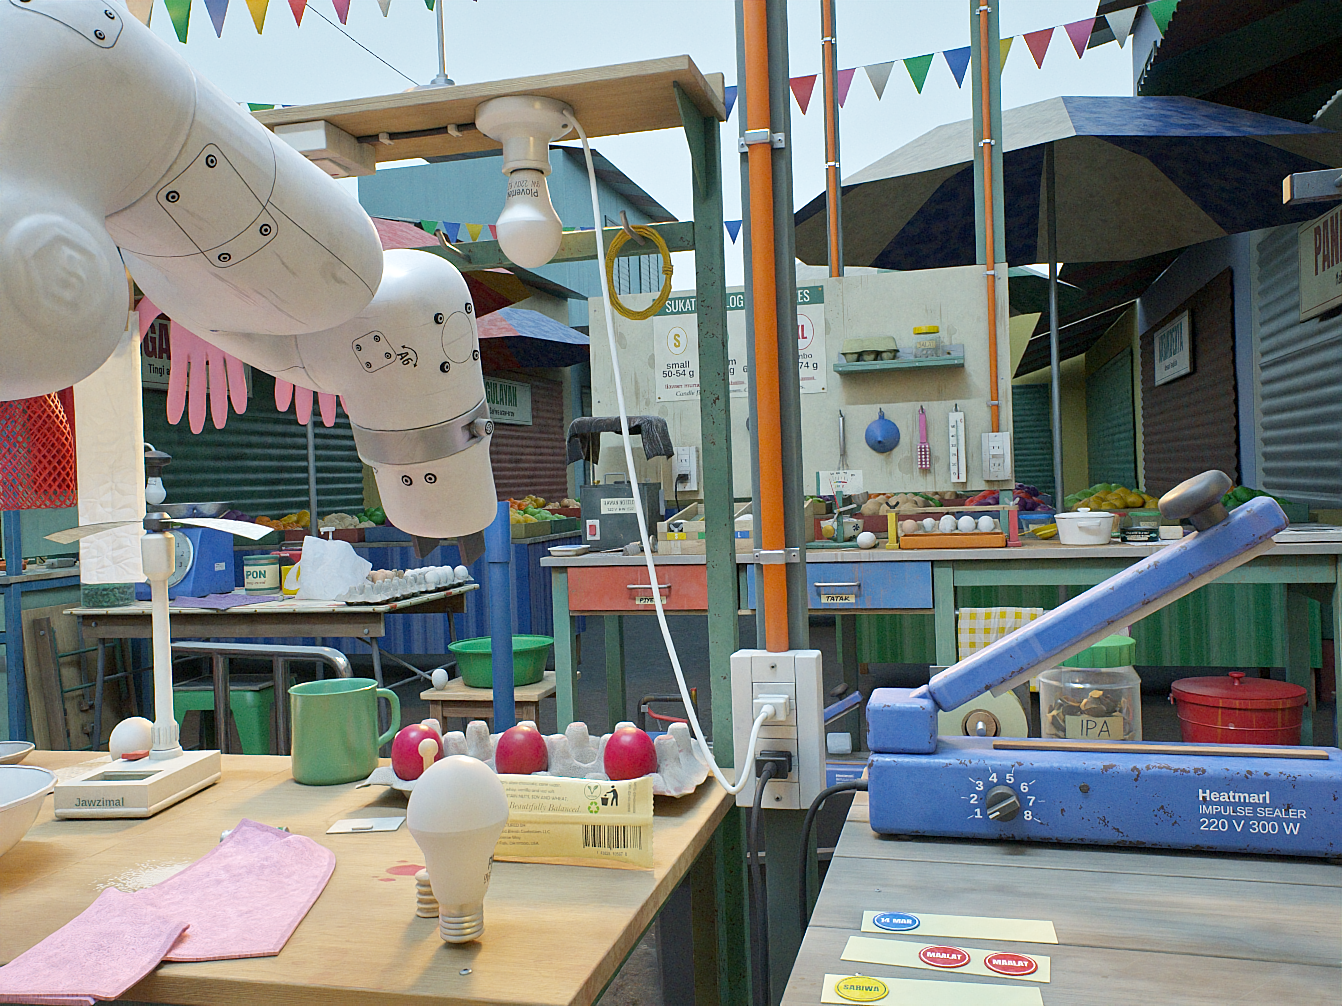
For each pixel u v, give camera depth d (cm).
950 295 308.5
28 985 63.3
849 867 78.0
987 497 525.1
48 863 86.2
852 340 303.5
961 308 307.8
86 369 40.3
